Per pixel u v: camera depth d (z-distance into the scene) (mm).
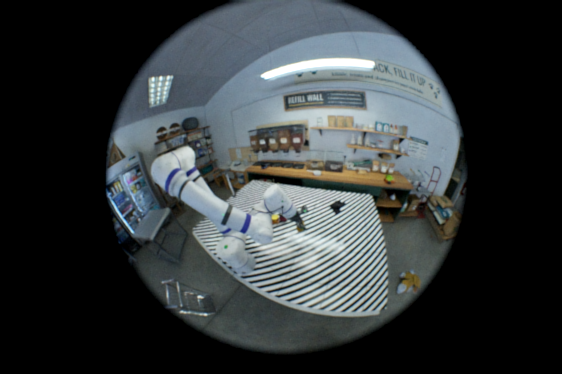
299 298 335
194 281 597
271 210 541
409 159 1124
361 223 786
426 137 720
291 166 1980
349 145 1536
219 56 916
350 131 1558
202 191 344
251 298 628
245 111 2225
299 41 981
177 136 2110
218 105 2481
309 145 1985
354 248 589
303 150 2074
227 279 824
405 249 662
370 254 487
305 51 1098
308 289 388
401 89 682
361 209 943
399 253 680
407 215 1079
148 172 1275
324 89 1406
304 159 2171
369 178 1306
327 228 836
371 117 1269
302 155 2152
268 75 1111
